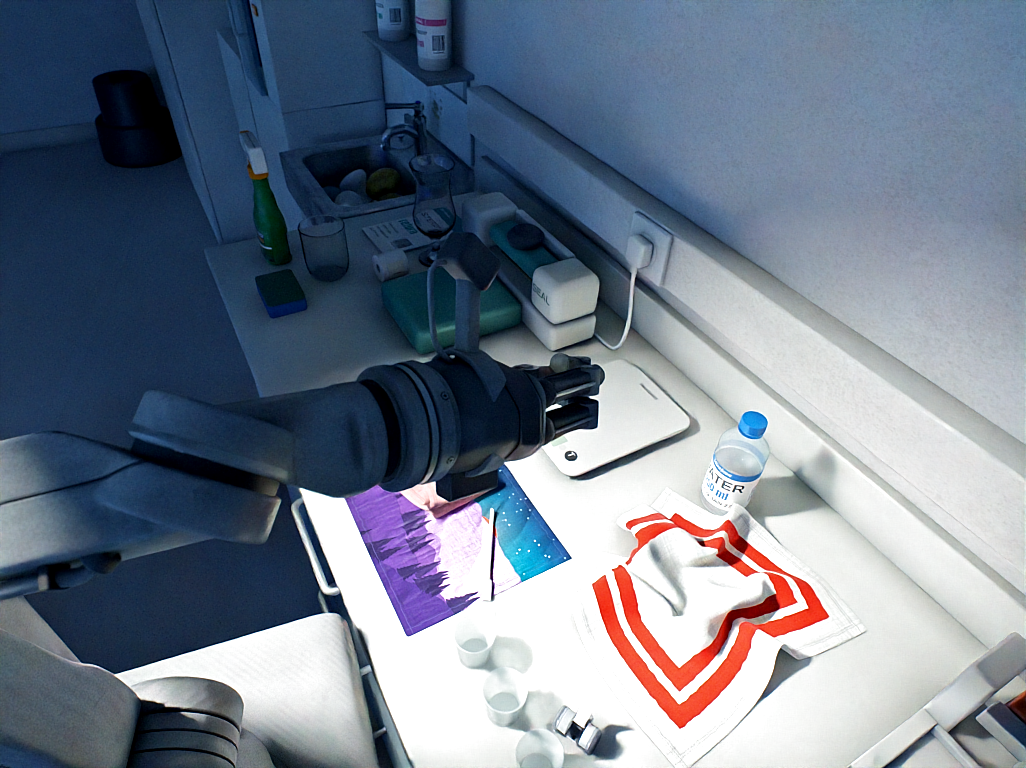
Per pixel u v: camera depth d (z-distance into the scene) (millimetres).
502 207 1189
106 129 3426
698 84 869
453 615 732
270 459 246
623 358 1078
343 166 1752
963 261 643
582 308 1048
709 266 883
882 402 713
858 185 715
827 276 784
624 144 1039
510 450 316
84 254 2890
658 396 986
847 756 638
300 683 623
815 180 759
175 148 3618
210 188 2799
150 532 233
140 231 3053
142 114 3451
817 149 745
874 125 679
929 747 619
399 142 1743
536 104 1226
